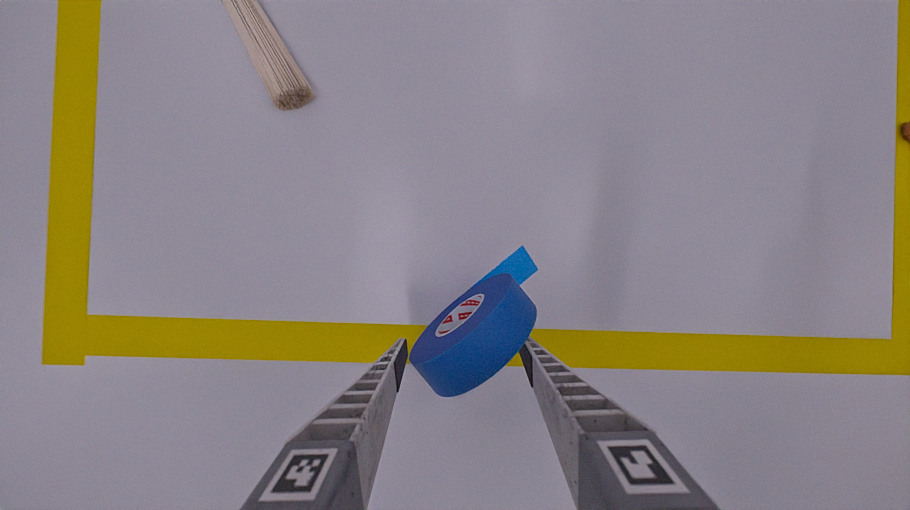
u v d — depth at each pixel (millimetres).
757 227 246
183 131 224
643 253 241
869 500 250
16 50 218
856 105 251
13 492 216
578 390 114
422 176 232
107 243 221
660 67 243
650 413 241
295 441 92
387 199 231
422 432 232
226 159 225
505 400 235
